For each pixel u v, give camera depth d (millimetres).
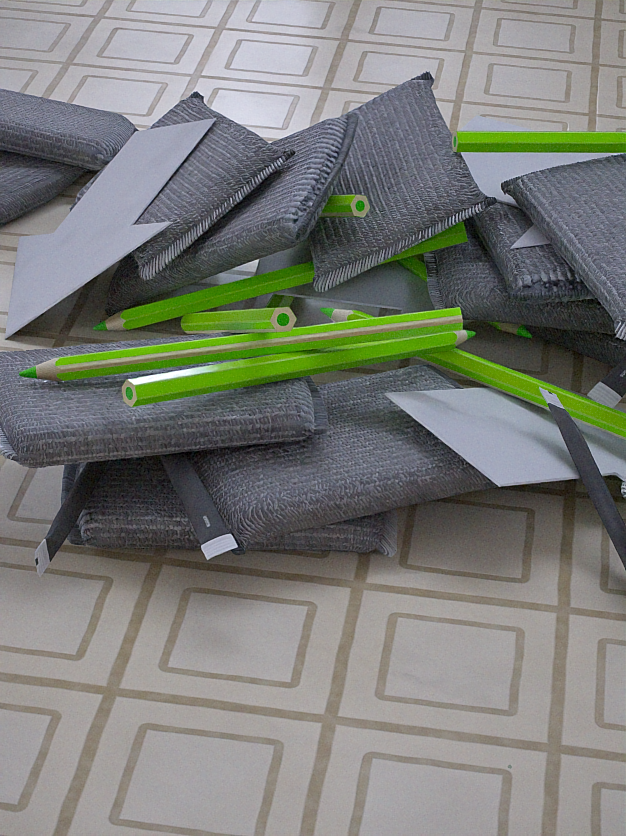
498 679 692
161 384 718
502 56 1184
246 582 734
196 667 691
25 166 990
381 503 738
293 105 1109
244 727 665
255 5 1239
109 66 1146
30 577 730
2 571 733
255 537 720
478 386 859
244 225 847
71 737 657
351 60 1169
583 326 854
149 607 718
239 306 911
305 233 830
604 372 874
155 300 912
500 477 730
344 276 847
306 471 738
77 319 894
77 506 732
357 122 873
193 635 706
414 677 691
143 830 622
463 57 1180
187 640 703
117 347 783
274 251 843
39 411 732
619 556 733
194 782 642
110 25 1200
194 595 726
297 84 1134
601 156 909
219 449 750
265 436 739
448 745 662
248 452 748
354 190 876
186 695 678
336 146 861
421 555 753
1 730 659
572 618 723
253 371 744
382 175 874
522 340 895
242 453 748
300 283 877
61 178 989
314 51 1178
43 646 697
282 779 645
